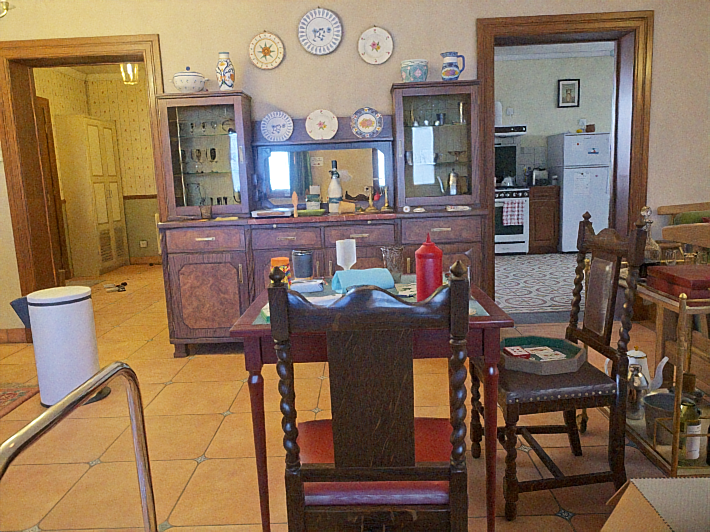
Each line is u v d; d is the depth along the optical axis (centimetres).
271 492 203.2
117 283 656.0
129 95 770.9
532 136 772.7
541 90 763.0
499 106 749.6
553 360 180.7
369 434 113.9
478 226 349.1
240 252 354.1
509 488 177.9
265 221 348.5
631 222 396.8
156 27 381.6
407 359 109.2
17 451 62.4
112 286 631.8
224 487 207.9
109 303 545.2
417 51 381.9
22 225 402.6
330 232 350.6
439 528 117.8
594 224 725.0
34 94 414.3
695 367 244.4
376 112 384.1
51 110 680.9
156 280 666.1
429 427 146.2
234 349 378.4
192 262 355.0
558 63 757.2
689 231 242.3
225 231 351.3
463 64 365.1
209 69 385.5
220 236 351.8
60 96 702.9
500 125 721.8
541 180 741.0
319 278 227.9
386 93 386.5
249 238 352.3
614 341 361.1
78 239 711.3
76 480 217.3
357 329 107.8
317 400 285.7
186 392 304.1
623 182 402.3
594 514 182.4
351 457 115.5
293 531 118.6
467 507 116.1
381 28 377.9
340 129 387.5
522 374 181.2
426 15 378.2
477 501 192.3
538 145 774.5
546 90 762.9
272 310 106.8
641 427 198.9
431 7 377.4
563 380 177.0
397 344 108.4
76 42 381.9
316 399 287.0
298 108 388.9
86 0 379.5
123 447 243.1
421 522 117.8
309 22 378.7
